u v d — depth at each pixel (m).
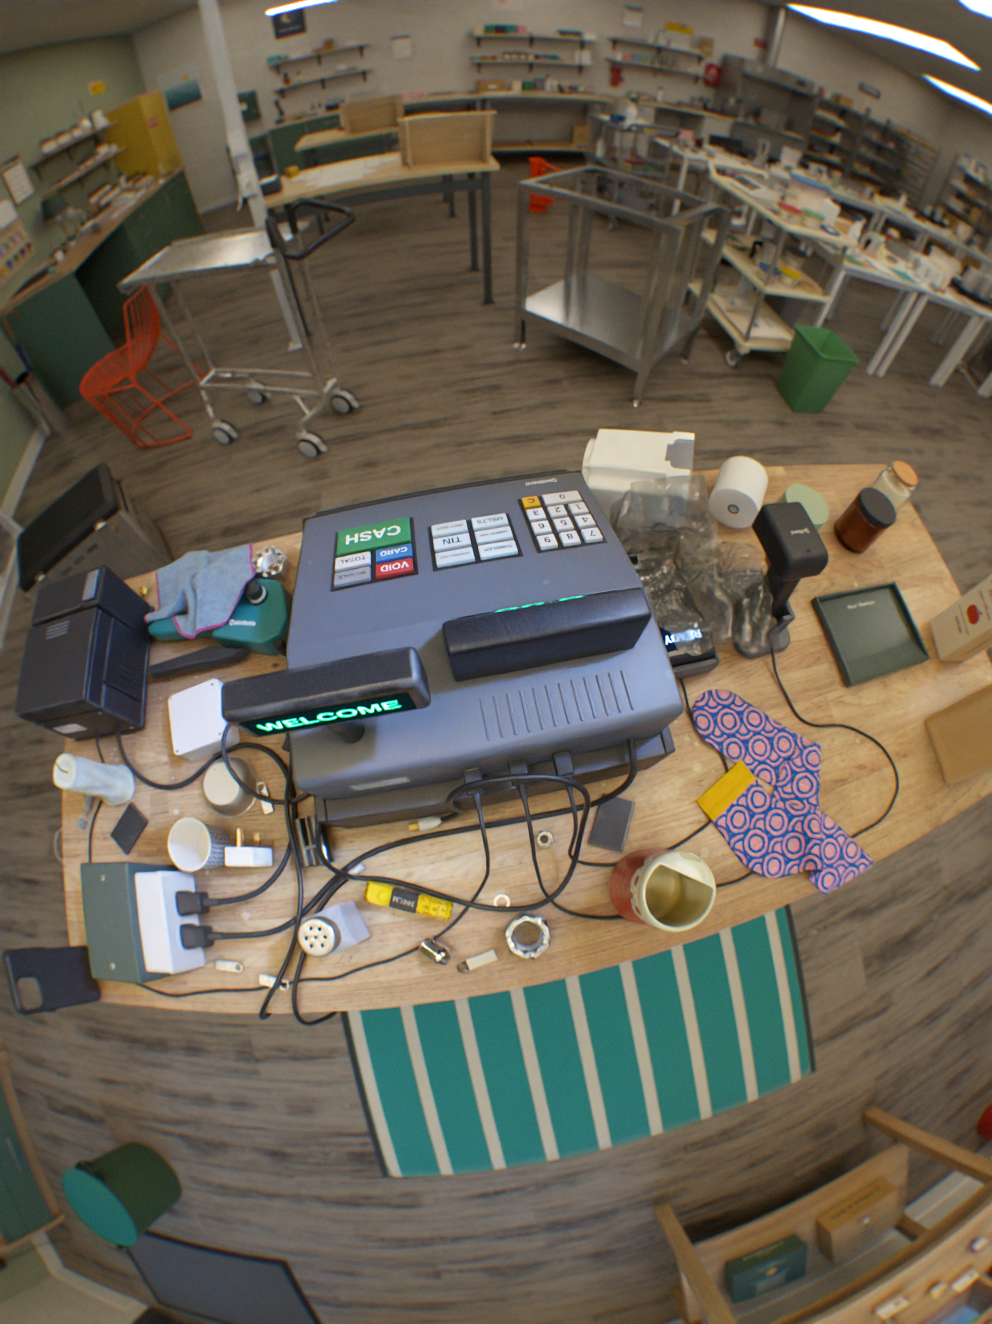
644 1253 0.793
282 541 0.695
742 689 0.608
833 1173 0.855
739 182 1.669
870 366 2.365
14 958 0.315
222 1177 0.870
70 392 2.246
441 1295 0.711
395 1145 0.994
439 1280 0.748
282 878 0.512
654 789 0.559
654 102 3.350
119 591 0.554
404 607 0.448
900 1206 0.597
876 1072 1.014
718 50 2.758
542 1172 0.965
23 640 1.632
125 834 0.513
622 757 0.471
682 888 0.491
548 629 0.368
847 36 1.956
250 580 0.600
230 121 1.121
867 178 4.133
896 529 0.726
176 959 0.397
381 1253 0.794
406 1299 0.691
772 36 2.312
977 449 2.224
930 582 0.684
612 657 0.423
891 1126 0.798
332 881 0.507
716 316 2.221
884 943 1.210
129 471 2.006
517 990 1.214
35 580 1.235
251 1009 0.445
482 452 1.976
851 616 0.647
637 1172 0.952
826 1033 1.105
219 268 1.147
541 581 0.460
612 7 2.355
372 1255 0.786
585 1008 1.190
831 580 0.677
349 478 1.924
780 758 0.568
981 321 1.879
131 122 1.899
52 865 1.269
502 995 1.207
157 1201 0.675
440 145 1.613
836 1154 0.892
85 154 1.760
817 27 2.055
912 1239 0.452
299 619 0.446
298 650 0.424
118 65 1.499
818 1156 0.901
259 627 0.590
